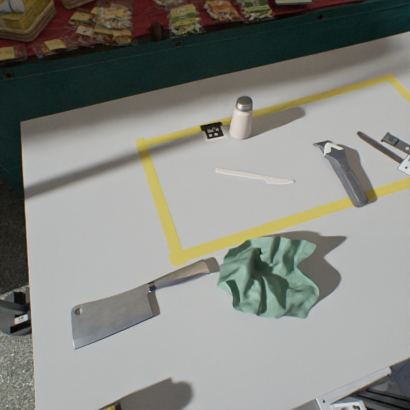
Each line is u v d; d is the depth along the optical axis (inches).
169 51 38.88
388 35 48.22
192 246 24.18
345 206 26.03
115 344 20.62
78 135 29.88
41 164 28.11
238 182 27.20
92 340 20.59
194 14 38.07
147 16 40.14
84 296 22.20
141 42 37.46
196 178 27.40
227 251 23.99
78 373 19.76
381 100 32.51
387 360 20.22
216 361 20.14
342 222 25.28
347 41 46.68
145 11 40.67
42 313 21.59
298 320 21.44
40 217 25.39
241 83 33.73
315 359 20.22
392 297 22.26
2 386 45.96
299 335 20.96
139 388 19.36
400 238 24.58
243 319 21.47
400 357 20.32
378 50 36.80
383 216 25.57
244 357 20.27
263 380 19.61
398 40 37.77
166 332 21.02
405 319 21.51
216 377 19.68
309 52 46.28
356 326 21.26
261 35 41.00
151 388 19.36
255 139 29.70
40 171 27.72
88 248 24.05
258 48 42.78
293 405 18.95
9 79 35.63
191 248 24.09
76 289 22.45
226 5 39.31
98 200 26.23
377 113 31.55
